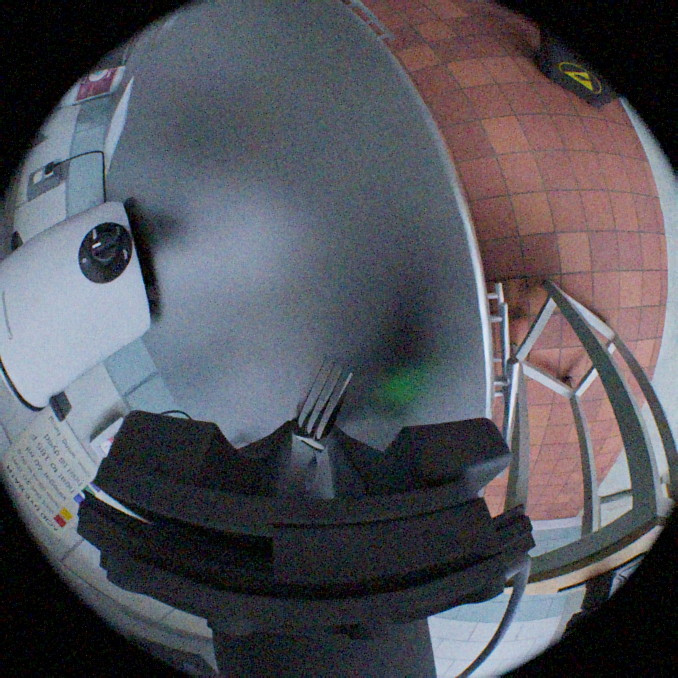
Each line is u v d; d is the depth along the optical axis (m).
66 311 0.119
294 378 0.142
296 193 0.085
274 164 0.082
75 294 0.126
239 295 0.134
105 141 0.204
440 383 0.093
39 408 0.098
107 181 0.240
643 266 0.336
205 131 0.087
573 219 0.500
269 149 0.079
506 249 0.715
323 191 0.079
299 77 0.054
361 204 0.075
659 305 0.311
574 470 0.849
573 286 0.608
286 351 0.134
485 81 0.378
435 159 0.055
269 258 0.108
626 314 0.471
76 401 0.272
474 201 0.696
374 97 0.051
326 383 0.129
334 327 0.108
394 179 0.065
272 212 0.095
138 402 0.414
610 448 0.651
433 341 0.086
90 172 0.237
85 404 0.293
